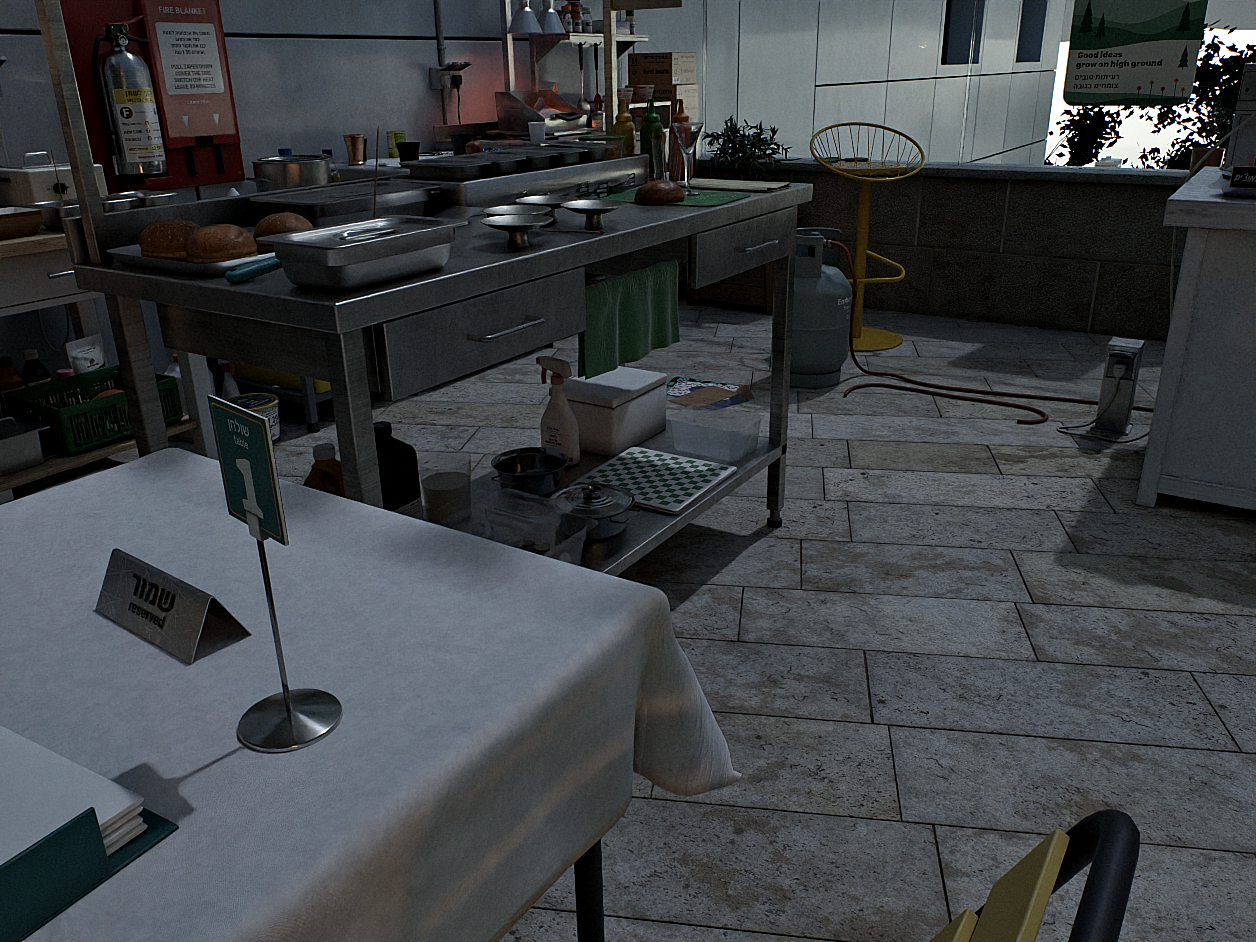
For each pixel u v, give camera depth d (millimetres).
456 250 1622
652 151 2537
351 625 842
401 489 2064
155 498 1103
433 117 4519
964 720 1921
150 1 3308
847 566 2517
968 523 2737
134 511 1071
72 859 558
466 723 703
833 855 1601
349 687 758
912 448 3273
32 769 629
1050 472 3062
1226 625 2223
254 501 650
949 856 1594
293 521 1039
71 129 1486
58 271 2596
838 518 2782
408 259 1396
